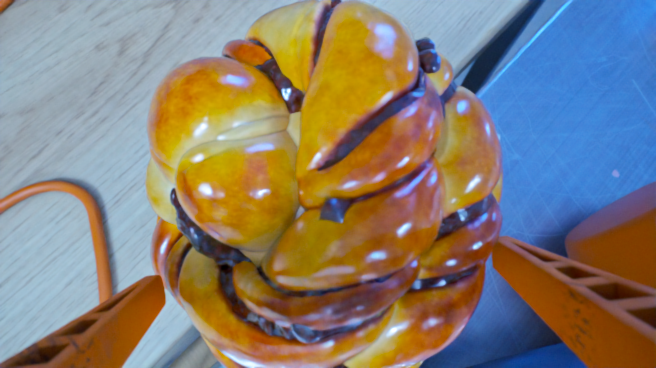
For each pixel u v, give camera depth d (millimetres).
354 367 78
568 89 214
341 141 70
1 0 234
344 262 63
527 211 191
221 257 91
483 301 178
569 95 213
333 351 71
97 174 201
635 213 135
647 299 59
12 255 187
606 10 232
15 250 188
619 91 213
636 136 204
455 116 76
